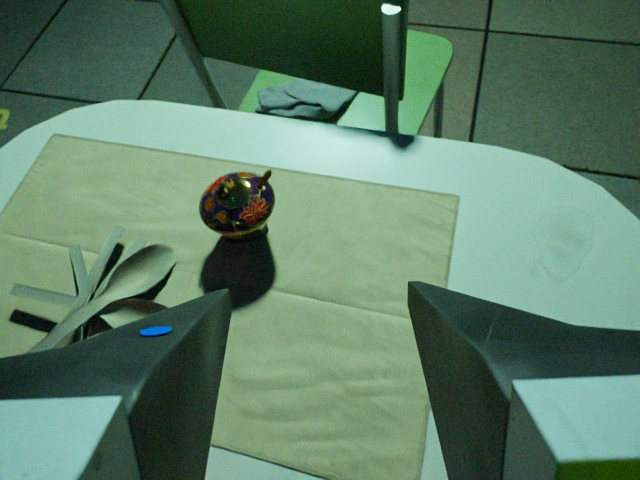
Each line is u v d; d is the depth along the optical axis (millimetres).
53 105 1771
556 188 570
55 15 2040
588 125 1506
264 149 639
